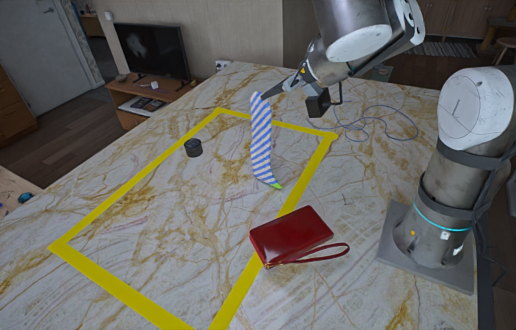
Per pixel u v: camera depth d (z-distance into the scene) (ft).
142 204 2.793
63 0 10.406
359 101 4.081
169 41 6.923
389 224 2.349
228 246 2.356
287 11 6.079
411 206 2.059
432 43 13.858
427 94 4.113
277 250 2.187
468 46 13.355
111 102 11.240
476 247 1.969
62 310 2.014
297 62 7.399
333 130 3.557
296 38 6.917
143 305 2.012
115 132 9.425
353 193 2.716
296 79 1.946
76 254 2.382
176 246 2.388
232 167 3.138
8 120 8.943
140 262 2.288
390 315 1.850
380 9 1.276
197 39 7.328
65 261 2.336
